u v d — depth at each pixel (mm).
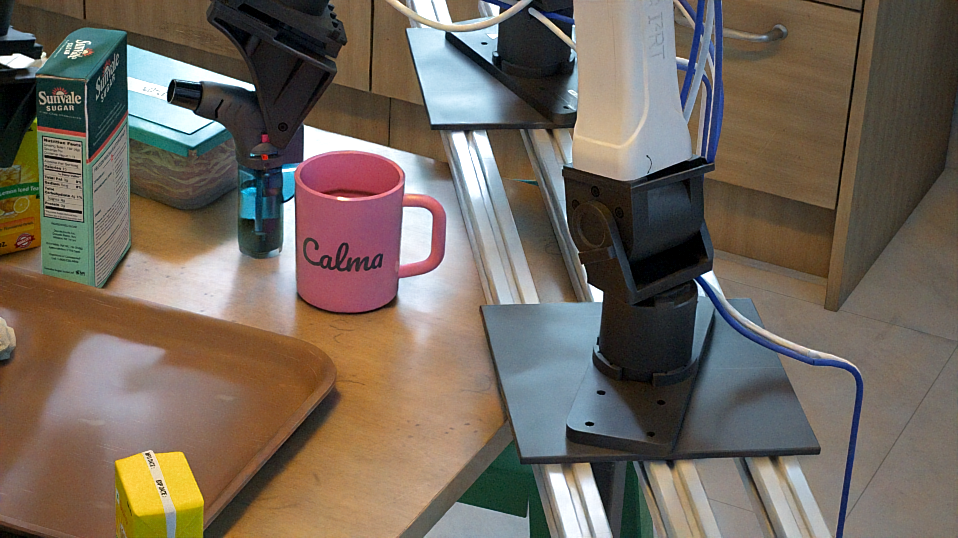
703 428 1583
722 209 3402
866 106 3172
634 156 1547
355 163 1785
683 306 1589
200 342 1704
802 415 1603
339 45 1760
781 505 1520
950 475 2972
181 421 1622
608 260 1570
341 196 1797
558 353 1658
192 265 1818
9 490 1542
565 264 1843
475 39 2097
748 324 1662
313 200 1724
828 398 3117
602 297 1742
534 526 2133
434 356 1719
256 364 1689
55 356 1688
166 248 1840
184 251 1837
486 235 1817
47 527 1509
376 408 1655
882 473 2969
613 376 1611
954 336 3273
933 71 3479
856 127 3183
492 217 1854
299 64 1746
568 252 1837
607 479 1983
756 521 2866
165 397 1648
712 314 1696
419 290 1801
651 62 1537
